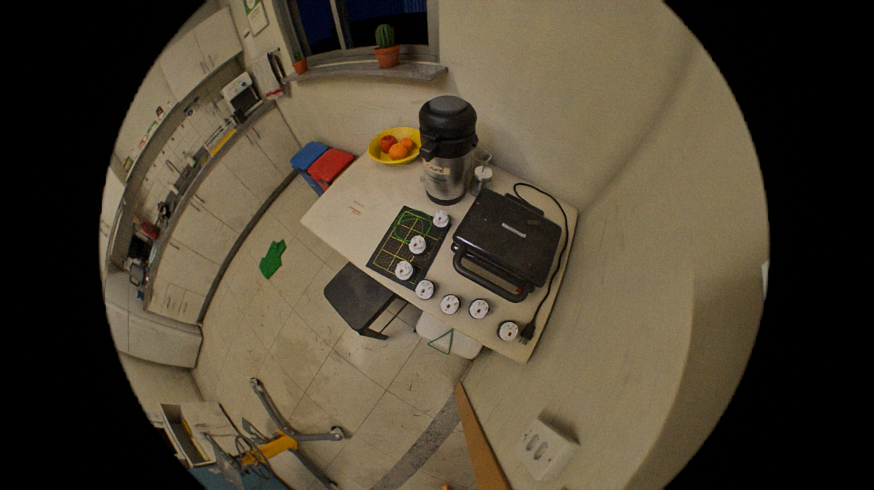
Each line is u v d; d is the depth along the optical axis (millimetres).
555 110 424
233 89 737
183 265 816
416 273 567
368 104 778
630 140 331
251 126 1025
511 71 397
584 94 330
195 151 808
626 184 370
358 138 1061
